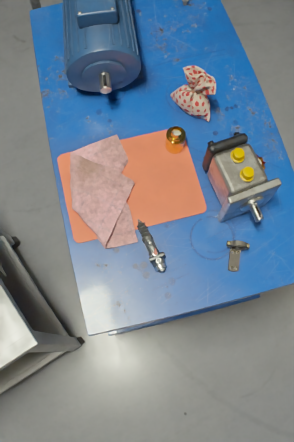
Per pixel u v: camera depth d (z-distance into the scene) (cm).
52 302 161.9
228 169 81.7
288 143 178.4
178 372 155.3
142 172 93.3
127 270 88.3
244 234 90.1
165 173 93.2
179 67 100.5
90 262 88.7
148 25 104.0
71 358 156.6
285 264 88.4
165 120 96.8
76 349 157.5
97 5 80.0
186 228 90.4
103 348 157.6
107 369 155.6
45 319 138.8
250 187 81.2
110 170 91.2
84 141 95.5
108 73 87.8
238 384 153.9
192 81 85.7
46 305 141.2
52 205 171.6
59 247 167.3
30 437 148.5
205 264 88.5
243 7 198.4
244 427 149.5
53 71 100.4
